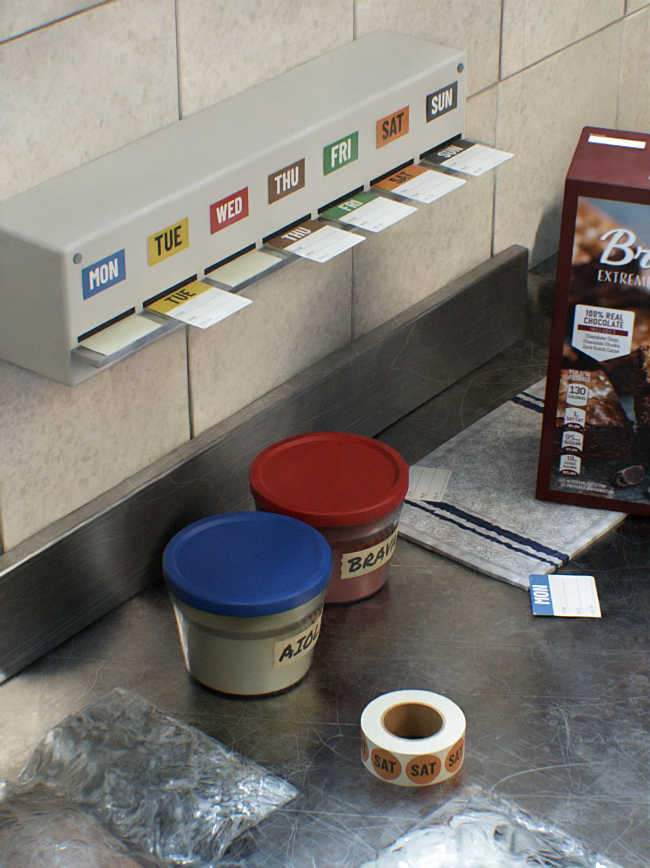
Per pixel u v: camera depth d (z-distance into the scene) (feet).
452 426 6.235
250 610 4.974
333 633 5.377
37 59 4.738
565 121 6.616
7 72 4.678
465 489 5.920
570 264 5.489
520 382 6.453
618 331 5.551
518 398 6.344
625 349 5.572
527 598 5.504
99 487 5.374
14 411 5.036
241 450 5.686
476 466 6.021
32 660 5.266
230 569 5.100
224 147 5.027
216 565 5.115
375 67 5.455
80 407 5.220
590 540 5.709
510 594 5.519
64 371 4.721
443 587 5.546
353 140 5.270
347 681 5.211
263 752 4.983
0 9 4.605
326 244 5.108
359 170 5.332
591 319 5.552
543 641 5.348
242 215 5.014
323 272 5.849
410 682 5.207
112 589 5.431
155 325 4.773
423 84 5.436
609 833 4.745
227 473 5.668
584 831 4.751
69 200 4.779
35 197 4.793
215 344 5.567
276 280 5.691
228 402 5.690
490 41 6.146
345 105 5.243
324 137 5.175
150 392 5.418
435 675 5.231
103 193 4.811
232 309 4.826
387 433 6.202
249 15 5.266
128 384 5.339
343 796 4.851
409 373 6.225
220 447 5.607
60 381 4.743
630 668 5.253
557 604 5.468
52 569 5.219
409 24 5.807
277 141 5.057
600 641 5.347
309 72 5.427
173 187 4.837
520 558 5.633
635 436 5.692
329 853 4.691
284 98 5.281
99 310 4.720
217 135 5.087
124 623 5.414
